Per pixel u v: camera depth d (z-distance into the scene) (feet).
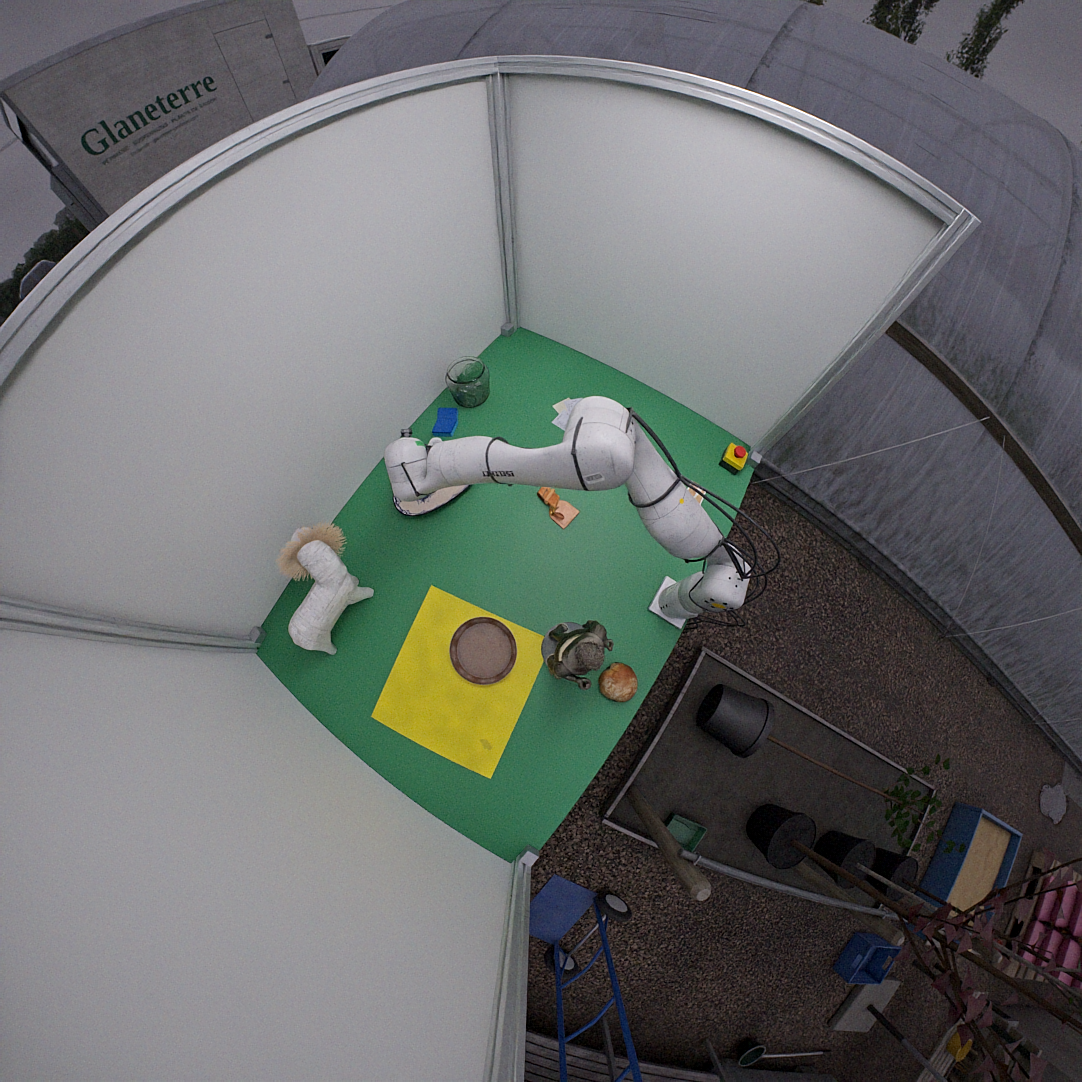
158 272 0.877
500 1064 0.531
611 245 2.489
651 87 1.137
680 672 5.156
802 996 2.736
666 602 2.810
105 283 0.680
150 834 0.716
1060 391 2.009
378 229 1.824
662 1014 3.004
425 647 2.950
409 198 1.816
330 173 1.258
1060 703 3.165
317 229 1.477
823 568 5.611
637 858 4.245
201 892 0.682
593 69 1.110
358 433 2.989
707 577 2.093
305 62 6.710
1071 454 2.158
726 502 1.437
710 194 1.658
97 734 0.842
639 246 2.362
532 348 3.952
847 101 2.044
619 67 1.035
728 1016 2.811
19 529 0.704
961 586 4.376
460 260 2.678
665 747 4.690
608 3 2.513
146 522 1.484
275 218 1.216
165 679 1.587
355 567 3.168
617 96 1.282
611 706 2.800
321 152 1.113
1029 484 2.834
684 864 2.372
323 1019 0.502
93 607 1.243
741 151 1.266
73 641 1.049
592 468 1.305
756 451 3.400
